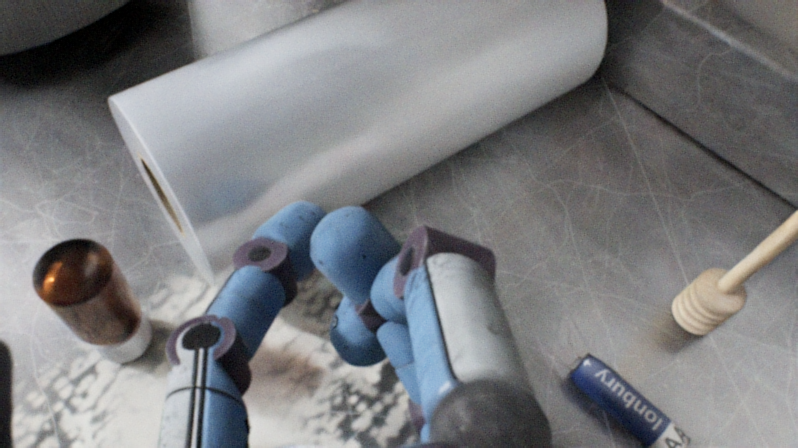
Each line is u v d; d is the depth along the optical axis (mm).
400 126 244
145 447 235
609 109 340
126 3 353
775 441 255
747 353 274
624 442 251
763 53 283
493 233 295
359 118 234
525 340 269
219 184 214
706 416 259
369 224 164
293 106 225
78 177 293
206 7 356
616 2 316
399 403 252
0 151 297
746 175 324
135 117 212
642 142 330
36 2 295
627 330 275
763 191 320
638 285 287
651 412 243
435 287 125
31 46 313
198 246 219
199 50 339
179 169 209
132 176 296
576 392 259
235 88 222
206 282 271
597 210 306
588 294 283
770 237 226
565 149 324
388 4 251
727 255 299
